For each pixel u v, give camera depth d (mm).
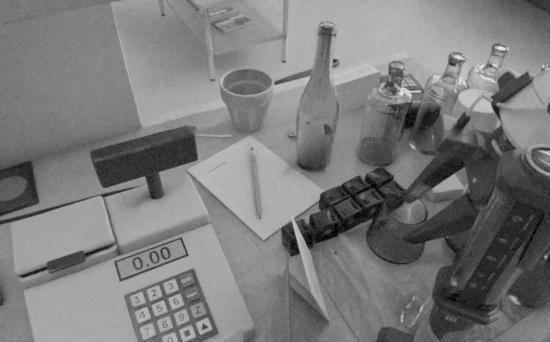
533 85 431
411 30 2828
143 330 508
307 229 630
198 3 2017
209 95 2251
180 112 894
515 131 442
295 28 2814
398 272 624
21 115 726
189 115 888
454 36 2784
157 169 566
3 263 623
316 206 716
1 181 738
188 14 2567
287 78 2309
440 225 529
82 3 502
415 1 3171
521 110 428
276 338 429
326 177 766
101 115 797
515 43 2748
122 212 588
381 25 2870
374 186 712
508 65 2540
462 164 572
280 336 416
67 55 698
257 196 712
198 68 2438
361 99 907
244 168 769
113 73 755
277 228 673
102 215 577
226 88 836
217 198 719
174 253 570
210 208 708
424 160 803
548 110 403
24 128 744
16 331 549
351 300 590
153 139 545
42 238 548
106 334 506
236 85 853
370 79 880
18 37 644
